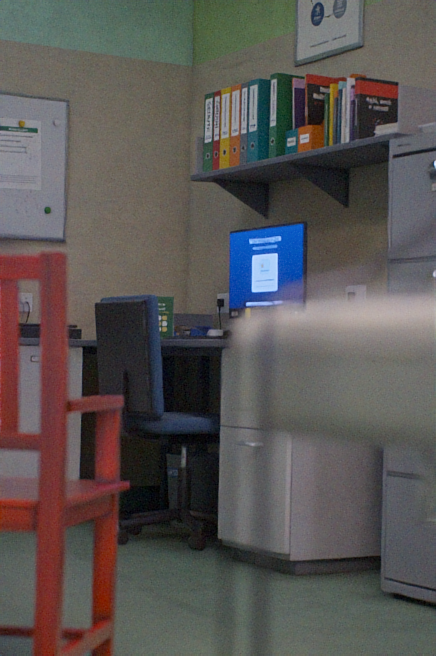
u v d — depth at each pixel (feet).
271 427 3.203
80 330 18.702
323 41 18.282
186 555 15.996
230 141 18.363
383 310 2.745
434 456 2.862
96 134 20.536
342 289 17.775
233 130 18.306
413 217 13.204
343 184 17.723
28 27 20.029
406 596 13.492
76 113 20.381
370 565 15.143
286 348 2.964
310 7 18.569
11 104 19.846
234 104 18.304
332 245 17.994
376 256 17.181
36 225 20.019
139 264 20.866
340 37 17.954
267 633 11.485
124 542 16.780
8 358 8.600
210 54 20.875
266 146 17.856
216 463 18.560
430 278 12.817
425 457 2.883
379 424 2.707
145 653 10.592
